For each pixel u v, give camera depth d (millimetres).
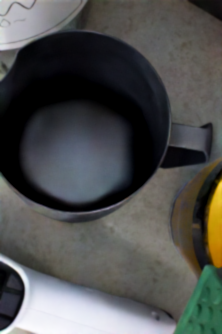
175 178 285
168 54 294
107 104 281
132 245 276
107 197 276
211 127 182
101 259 273
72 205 273
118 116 282
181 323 88
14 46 229
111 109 281
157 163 182
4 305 202
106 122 283
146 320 233
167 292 275
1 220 269
